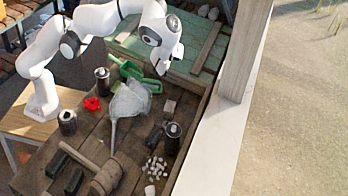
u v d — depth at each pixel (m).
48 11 3.526
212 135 0.790
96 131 1.323
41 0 2.531
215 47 1.967
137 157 1.249
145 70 1.664
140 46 1.871
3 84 2.562
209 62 1.835
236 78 0.849
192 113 1.476
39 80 1.391
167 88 1.590
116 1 1.114
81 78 2.738
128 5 1.118
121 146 1.280
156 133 1.301
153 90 1.506
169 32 1.014
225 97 0.905
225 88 0.887
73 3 2.945
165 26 1.011
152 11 1.051
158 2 1.070
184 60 1.819
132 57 1.857
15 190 1.090
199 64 1.775
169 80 1.616
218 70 1.922
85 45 1.200
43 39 1.226
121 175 1.127
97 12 1.085
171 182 1.078
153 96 1.532
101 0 2.110
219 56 1.896
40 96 1.468
